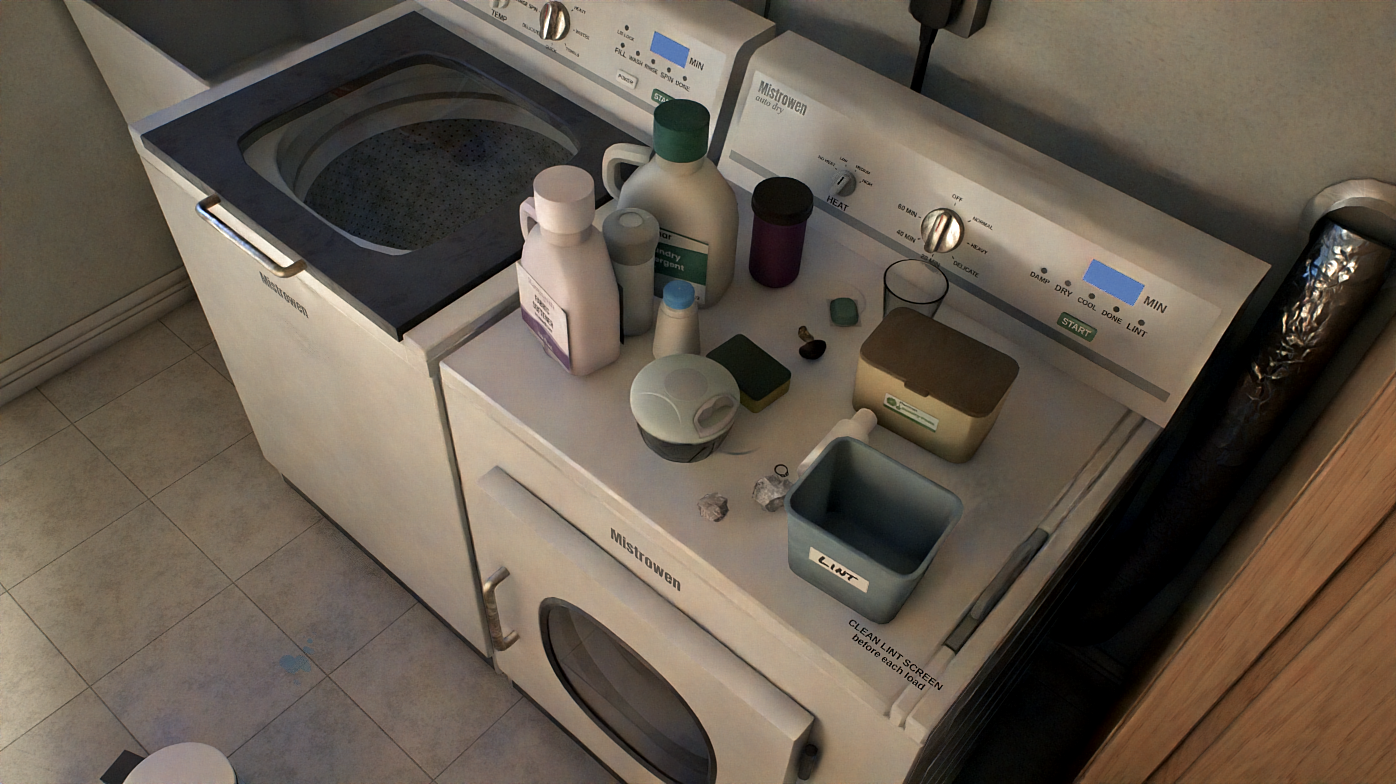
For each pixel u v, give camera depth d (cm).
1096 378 139.5
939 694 110.8
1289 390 140.0
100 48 207.9
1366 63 121.9
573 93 176.1
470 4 184.2
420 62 181.3
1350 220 132.8
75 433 240.8
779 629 116.3
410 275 145.1
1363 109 124.8
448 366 136.0
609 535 131.8
